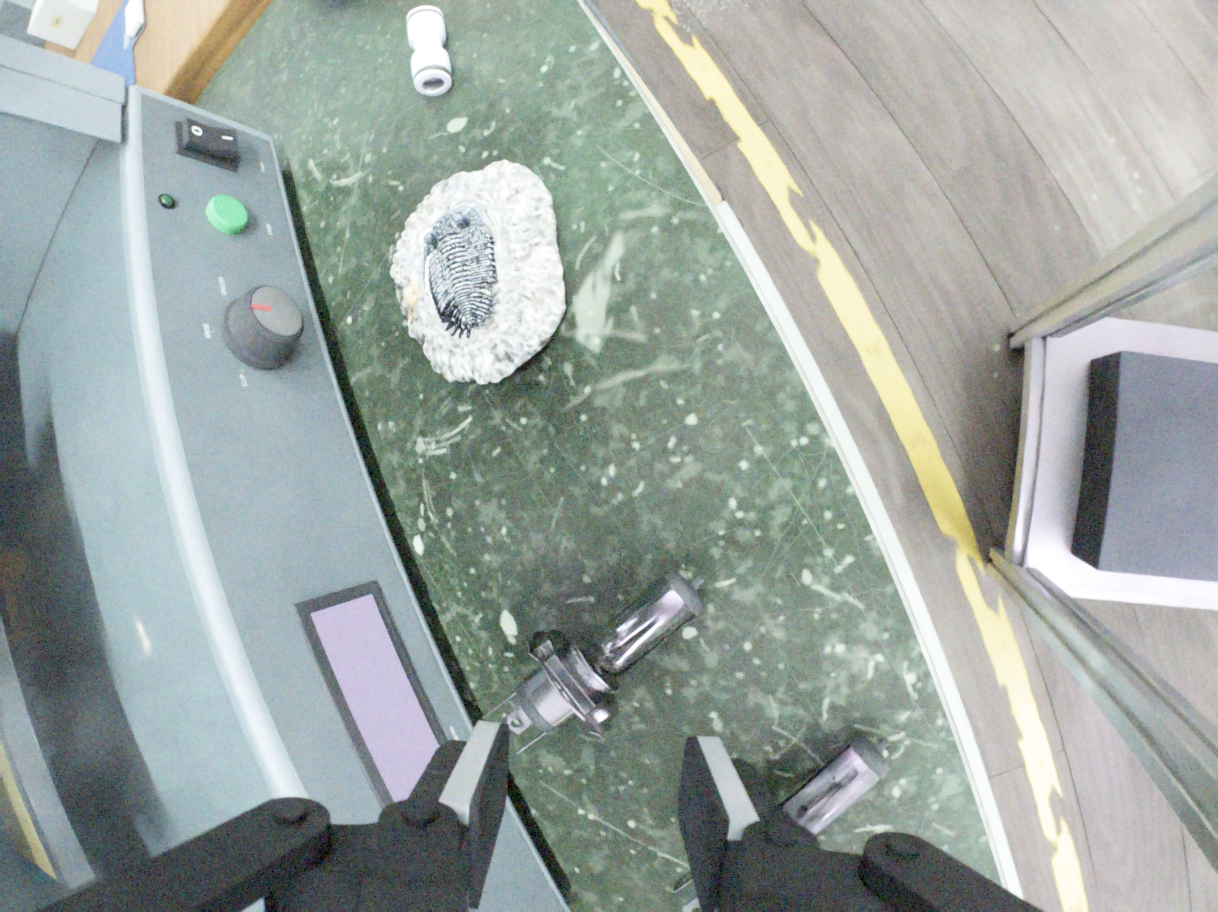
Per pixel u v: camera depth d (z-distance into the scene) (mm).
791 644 187
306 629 177
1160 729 259
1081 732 752
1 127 150
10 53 127
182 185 197
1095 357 617
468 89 227
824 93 866
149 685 180
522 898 196
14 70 129
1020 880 786
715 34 930
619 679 213
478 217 206
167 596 164
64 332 206
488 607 235
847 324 886
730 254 188
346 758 168
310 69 272
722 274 189
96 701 219
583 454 214
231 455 180
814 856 71
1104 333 609
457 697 225
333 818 153
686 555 200
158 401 163
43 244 218
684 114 967
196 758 168
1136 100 651
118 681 198
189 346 179
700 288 193
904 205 834
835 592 181
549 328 204
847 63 844
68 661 236
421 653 219
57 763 296
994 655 815
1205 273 638
